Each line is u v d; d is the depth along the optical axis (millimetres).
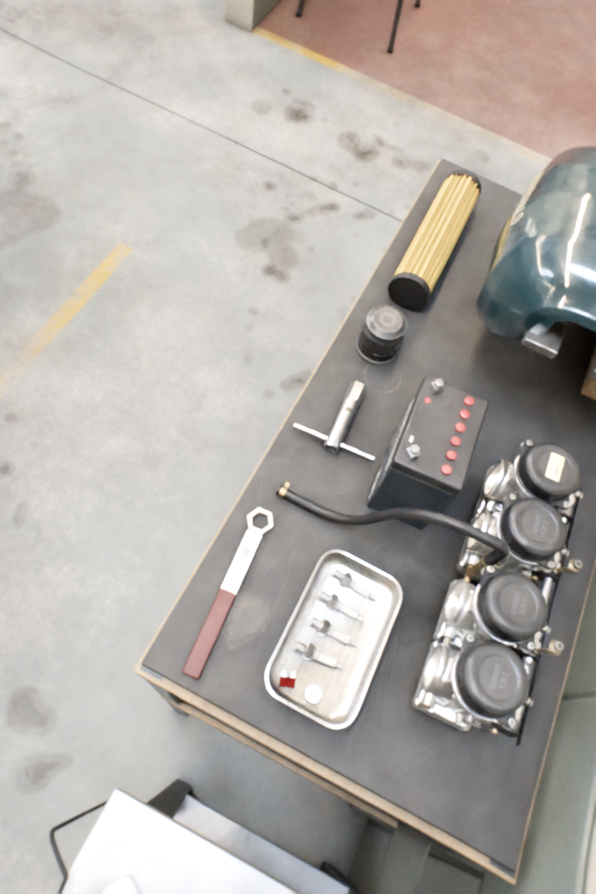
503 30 2908
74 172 2133
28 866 1277
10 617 1476
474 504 882
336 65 2608
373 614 787
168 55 2481
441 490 735
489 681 618
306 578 799
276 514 832
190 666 727
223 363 1878
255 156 2297
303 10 2750
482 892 779
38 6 2492
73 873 562
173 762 1390
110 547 1583
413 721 741
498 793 719
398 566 824
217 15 2644
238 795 1380
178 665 732
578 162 865
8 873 1270
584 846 636
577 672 814
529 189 881
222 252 2072
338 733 724
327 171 2317
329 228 2191
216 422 1785
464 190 1076
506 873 696
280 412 1830
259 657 748
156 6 2610
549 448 751
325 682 743
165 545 1604
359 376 953
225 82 2458
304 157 2332
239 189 2211
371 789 703
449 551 844
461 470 727
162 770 1380
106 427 1729
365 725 732
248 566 790
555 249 739
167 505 1653
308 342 1959
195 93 2403
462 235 1120
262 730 714
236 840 1091
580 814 661
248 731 722
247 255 2082
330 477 868
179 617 756
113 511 1625
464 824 700
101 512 1620
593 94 2782
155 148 2240
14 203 2036
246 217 2157
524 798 721
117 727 1406
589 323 738
